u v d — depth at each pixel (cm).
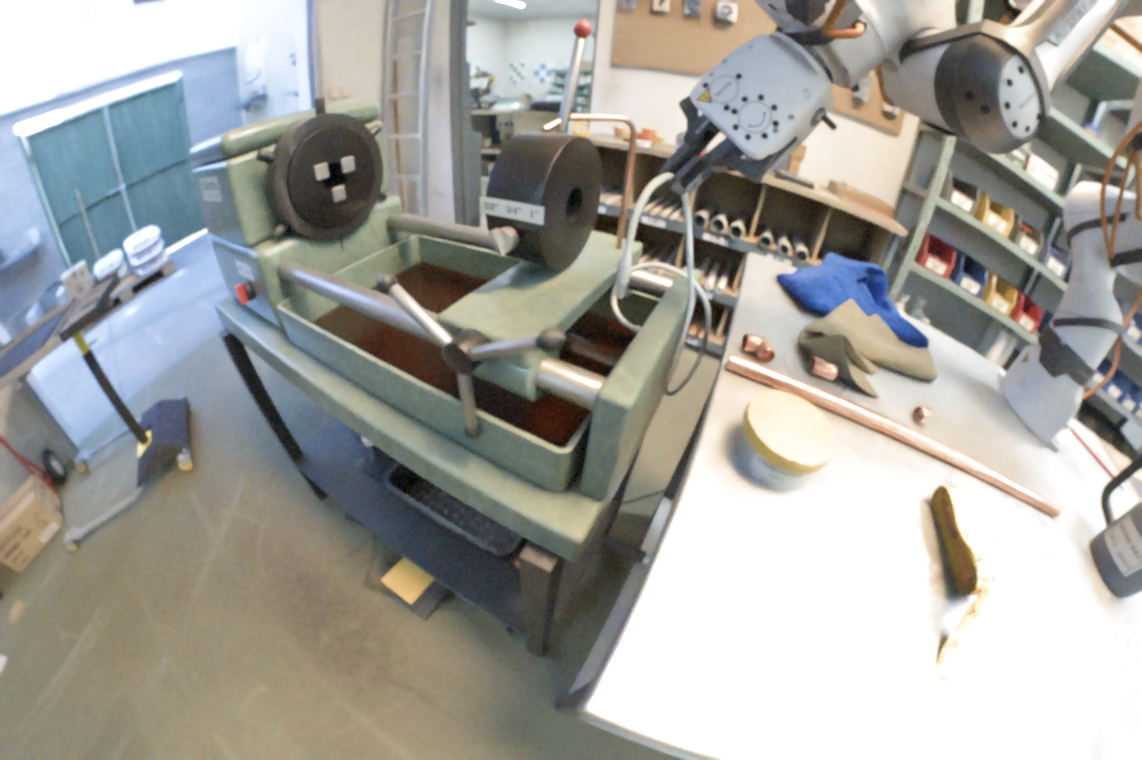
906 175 109.5
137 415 118.1
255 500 102.1
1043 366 26.7
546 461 34.4
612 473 33.7
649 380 32.2
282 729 52.8
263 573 84.4
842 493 23.1
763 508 22.3
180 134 241.4
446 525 74.7
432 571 75.7
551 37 589.3
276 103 263.9
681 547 20.3
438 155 226.6
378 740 58.1
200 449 112.7
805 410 24.8
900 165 111.0
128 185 208.8
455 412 37.4
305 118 44.2
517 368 32.3
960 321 127.4
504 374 32.9
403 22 171.4
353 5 141.5
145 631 55.5
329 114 43.8
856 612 16.2
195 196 297.2
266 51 226.4
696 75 135.6
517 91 695.3
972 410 31.3
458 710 67.7
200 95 235.9
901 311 120.7
